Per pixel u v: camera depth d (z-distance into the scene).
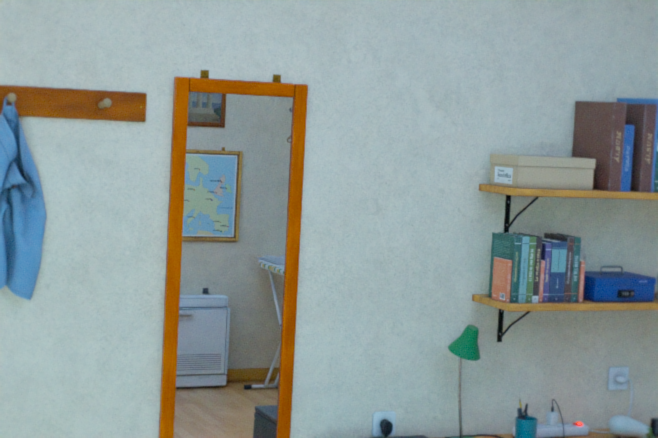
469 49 4.652
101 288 4.222
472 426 4.793
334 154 4.490
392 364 4.646
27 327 4.142
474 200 4.713
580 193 4.585
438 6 4.591
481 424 4.806
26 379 4.155
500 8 4.685
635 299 4.756
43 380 4.176
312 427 4.549
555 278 4.622
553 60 4.787
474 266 4.737
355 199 4.535
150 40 4.211
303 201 4.462
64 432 4.217
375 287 4.594
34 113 4.074
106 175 4.196
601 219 4.927
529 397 4.875
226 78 4.319
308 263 4.489
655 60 4.956
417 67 4.581
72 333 4.199
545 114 4.794
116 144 4.199
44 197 4.127
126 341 4.269
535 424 4.574
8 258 4.089
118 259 4.235
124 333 4.264
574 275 4.651
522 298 4.568
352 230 4.541
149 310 4.289
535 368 4.874
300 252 4.474
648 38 4.936
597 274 4.789
